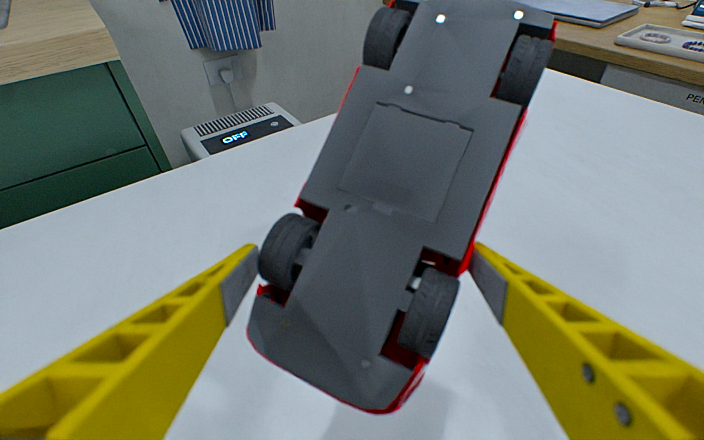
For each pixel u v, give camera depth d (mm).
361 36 1379
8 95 470
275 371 321
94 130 547
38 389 60
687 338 328
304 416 293
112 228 473
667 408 62
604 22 916
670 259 397
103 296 391
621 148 564
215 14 948
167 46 1029
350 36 1351
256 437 283
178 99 1123
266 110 1143
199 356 88
